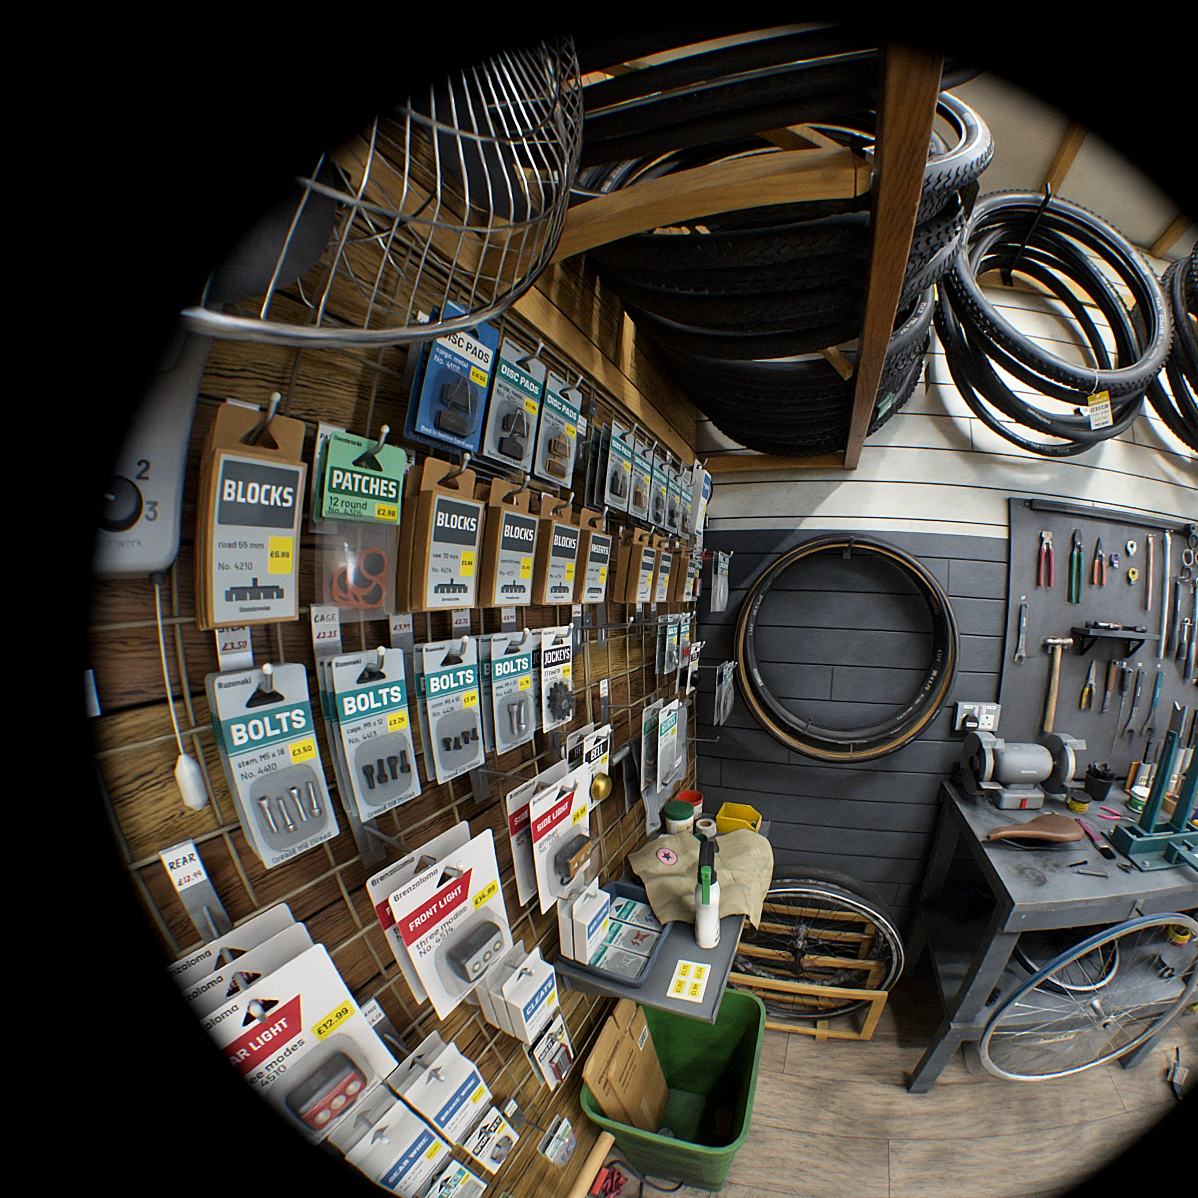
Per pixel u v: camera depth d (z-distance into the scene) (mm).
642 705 932
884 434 1052
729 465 1148
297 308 152
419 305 263
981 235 667
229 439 99
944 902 1120
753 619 1176
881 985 949
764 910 1384
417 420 223
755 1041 631
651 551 626
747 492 1186
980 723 1060
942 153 264
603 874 693
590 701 647
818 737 1083
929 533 1064
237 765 119
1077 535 902
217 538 101
